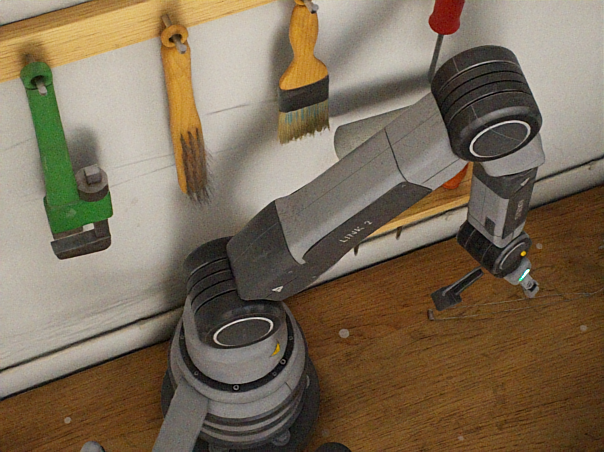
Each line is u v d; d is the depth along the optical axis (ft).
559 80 4.646
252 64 3.747
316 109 3.781
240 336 4.027
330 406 5.081
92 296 4.641
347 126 4.048
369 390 5.121
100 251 4.369
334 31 3.771
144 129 3.817
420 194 3.598
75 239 3.922
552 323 5.295
